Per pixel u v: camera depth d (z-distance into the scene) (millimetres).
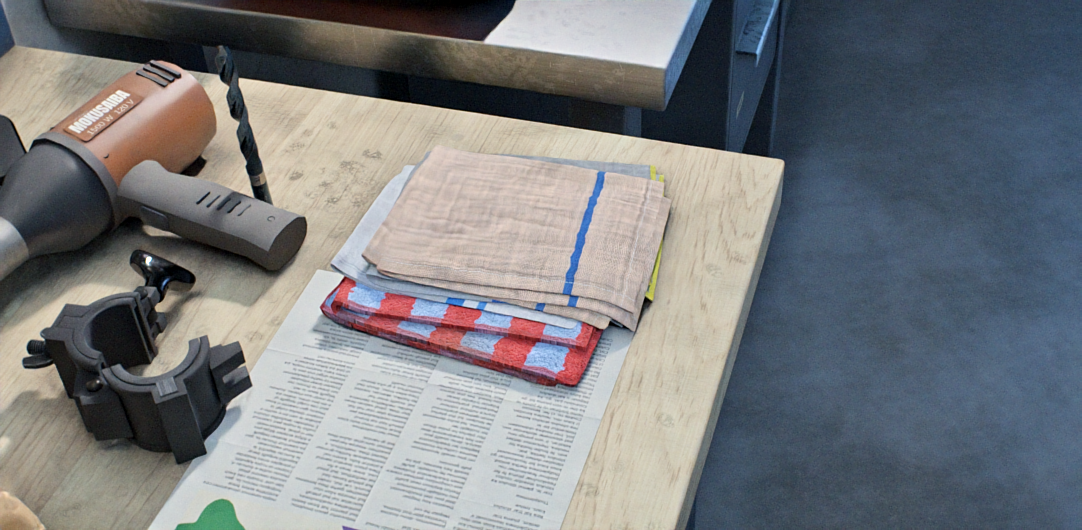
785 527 1766
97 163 832
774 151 2394
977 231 2201
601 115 1056
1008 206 2246
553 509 687
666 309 797
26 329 811
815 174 2337
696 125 1659
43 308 825
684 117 1657
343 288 796
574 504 689
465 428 733
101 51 1222
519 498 694
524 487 699
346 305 788
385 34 1020
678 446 716
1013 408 1903
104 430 719
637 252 805
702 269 822
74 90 1014
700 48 1583
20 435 744
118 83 885
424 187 850
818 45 2653
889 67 2582
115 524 693
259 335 797
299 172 919
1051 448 1843
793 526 1767
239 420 745
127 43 1170
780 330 2048
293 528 686
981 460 1834
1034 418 1887
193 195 837
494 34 1005
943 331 2028
